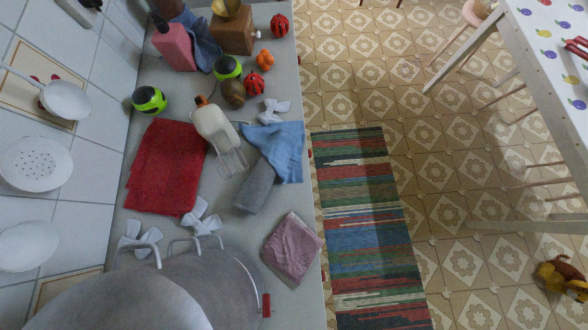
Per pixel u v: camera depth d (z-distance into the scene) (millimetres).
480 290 1252
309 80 1720
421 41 1834
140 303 228
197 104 490
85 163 505
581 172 792
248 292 391
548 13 913
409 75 1726
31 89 411
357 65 1762
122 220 568
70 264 454
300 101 676
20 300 369
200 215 560
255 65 721
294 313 499
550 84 808
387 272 1283
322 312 499
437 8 1951
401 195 1428
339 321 1209
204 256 388
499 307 1225
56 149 403
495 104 1636
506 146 1529
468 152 1518
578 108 770
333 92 1683
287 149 584
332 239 1343
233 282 354
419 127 1582
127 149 631
